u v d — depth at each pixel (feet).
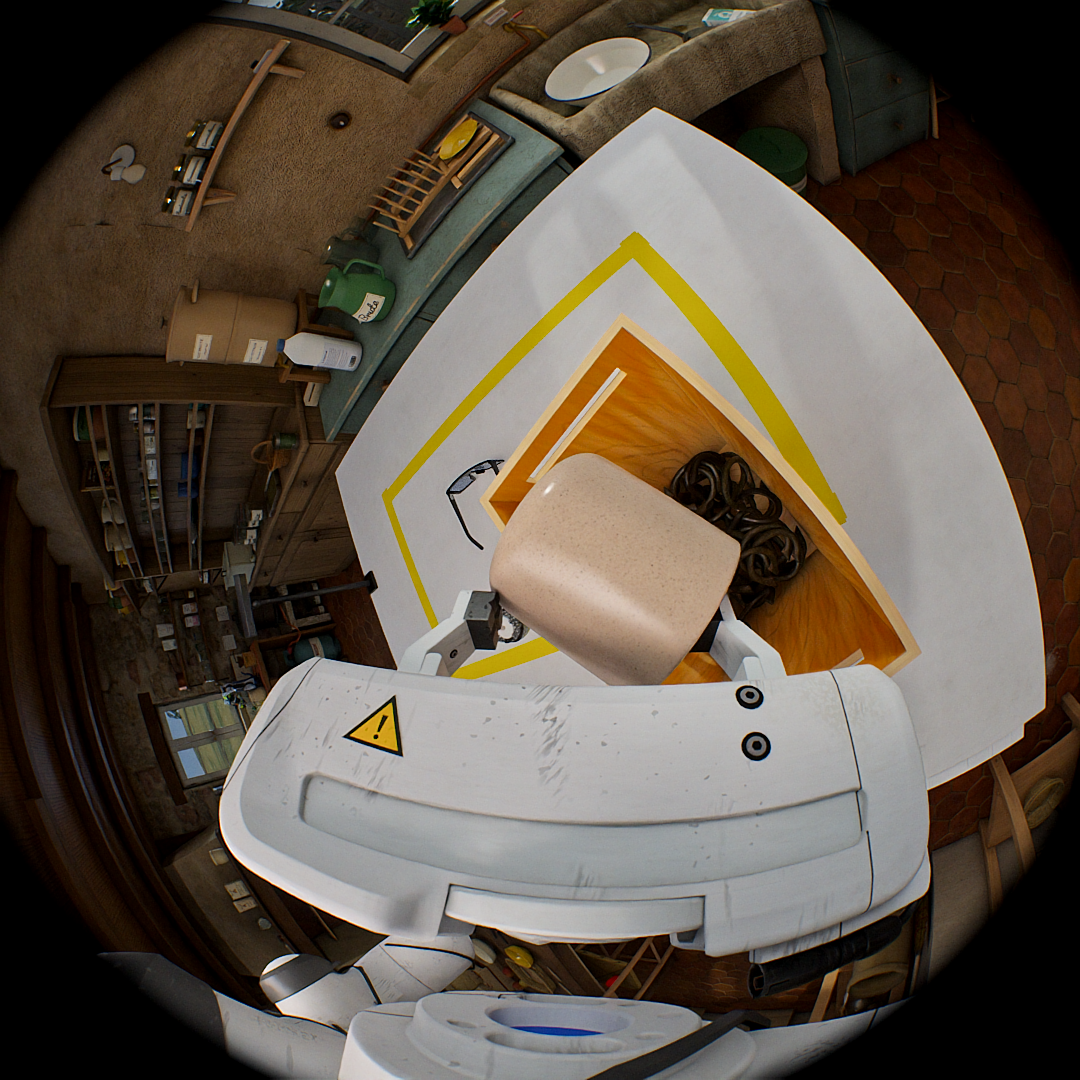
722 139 3.158
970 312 1.792
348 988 0.577
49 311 1.407
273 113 1.544
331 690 0.334
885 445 1.173
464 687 0.335
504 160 2.129
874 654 0.578
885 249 2.331
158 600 8.362
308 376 3.741
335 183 2.711
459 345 2.737
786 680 0.290
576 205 1.976
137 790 5.369
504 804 0.241
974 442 0.861
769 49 0.837
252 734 0.273
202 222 2.177
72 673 4.022
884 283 1.014
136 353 2.950
